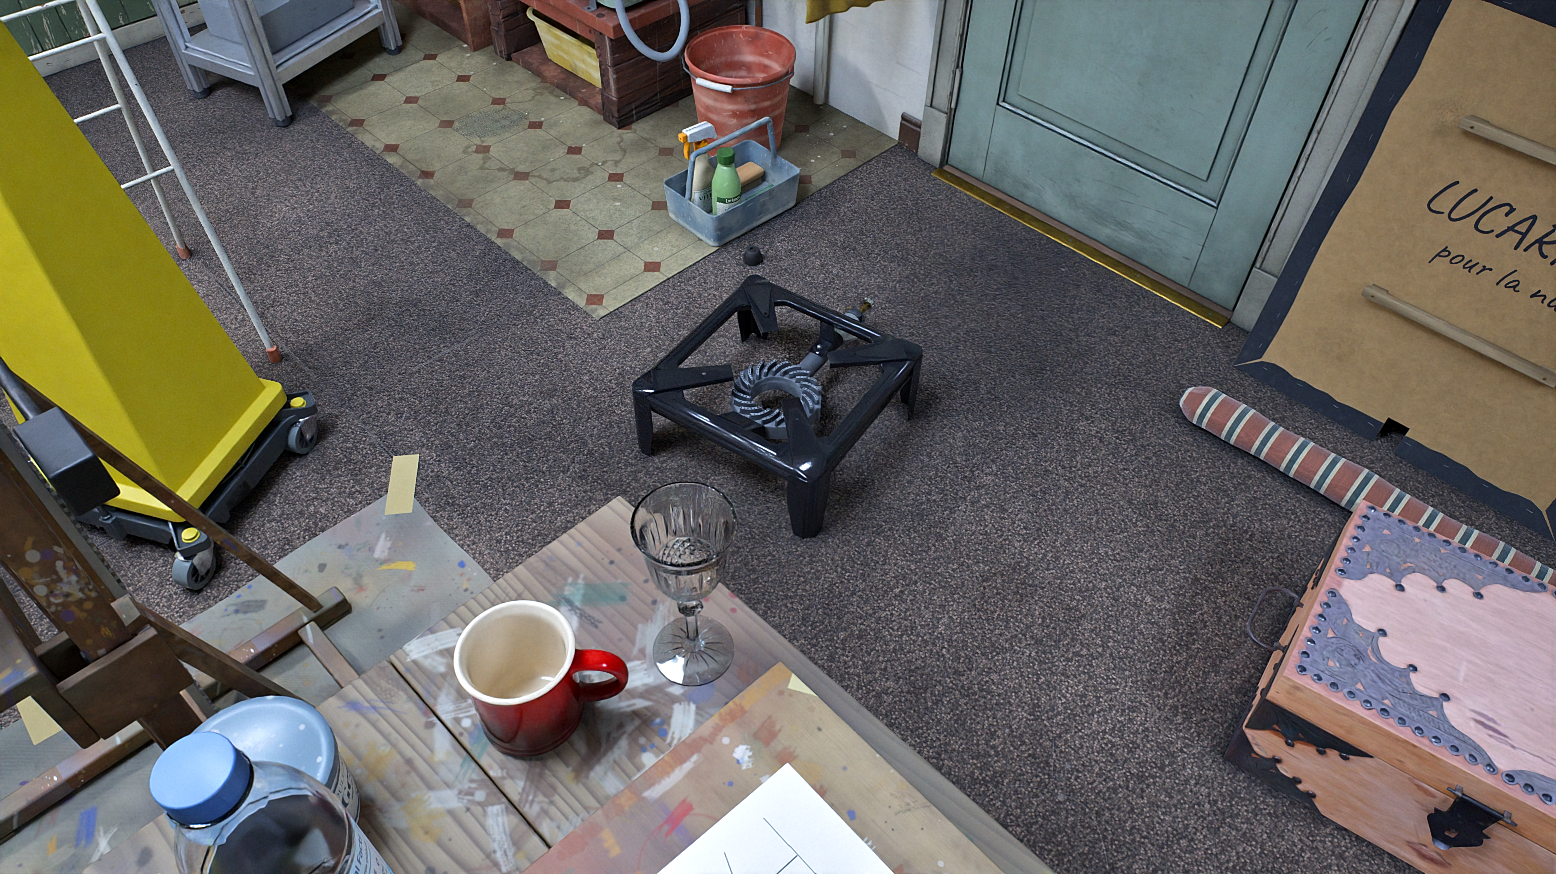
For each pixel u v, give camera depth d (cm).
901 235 252.7
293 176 264.9
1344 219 197.4
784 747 83.2
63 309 152.6
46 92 145.2
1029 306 236.0
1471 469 199.2
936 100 261.6
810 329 229.7
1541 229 176.6
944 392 217.4
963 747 165.0
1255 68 204.0
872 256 247.1
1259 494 200.4
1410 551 160.4
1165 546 191.9
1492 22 170.3
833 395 216.3
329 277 238.8
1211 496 199.9
